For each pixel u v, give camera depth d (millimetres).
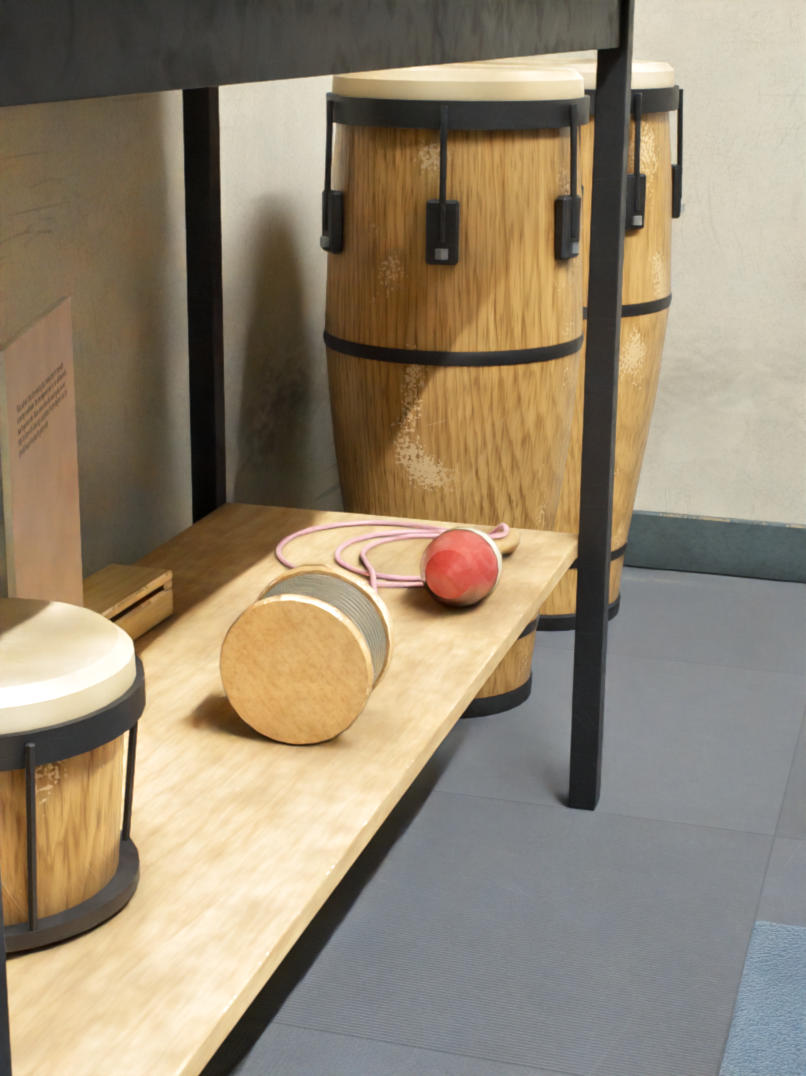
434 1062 1486
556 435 2133
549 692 2294
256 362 2285
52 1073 933
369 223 2034
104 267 1850
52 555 1343
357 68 992
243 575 1752
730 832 1908
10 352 1196
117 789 1095
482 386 2047
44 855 1046
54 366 1341
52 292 1747
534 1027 1539
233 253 2179
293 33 894
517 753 2105
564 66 2274
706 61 2590
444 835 1894
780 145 2591
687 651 2445
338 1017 1551
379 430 2093
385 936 1687
